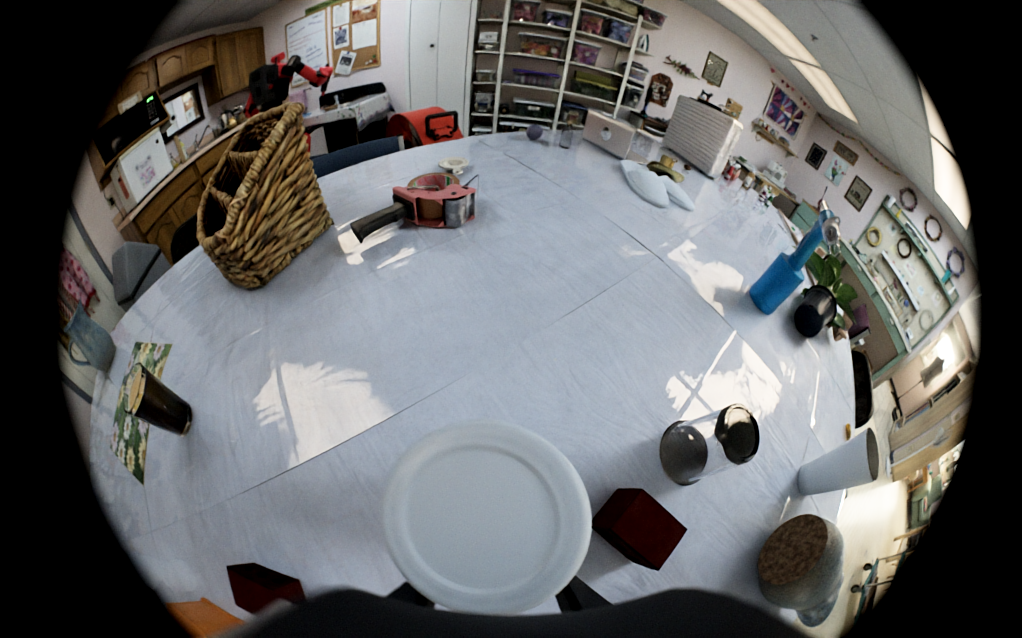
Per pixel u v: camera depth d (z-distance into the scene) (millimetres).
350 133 2177
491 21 1342
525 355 315
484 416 265
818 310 349
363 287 348
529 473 61
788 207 2499
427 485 60
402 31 1421
